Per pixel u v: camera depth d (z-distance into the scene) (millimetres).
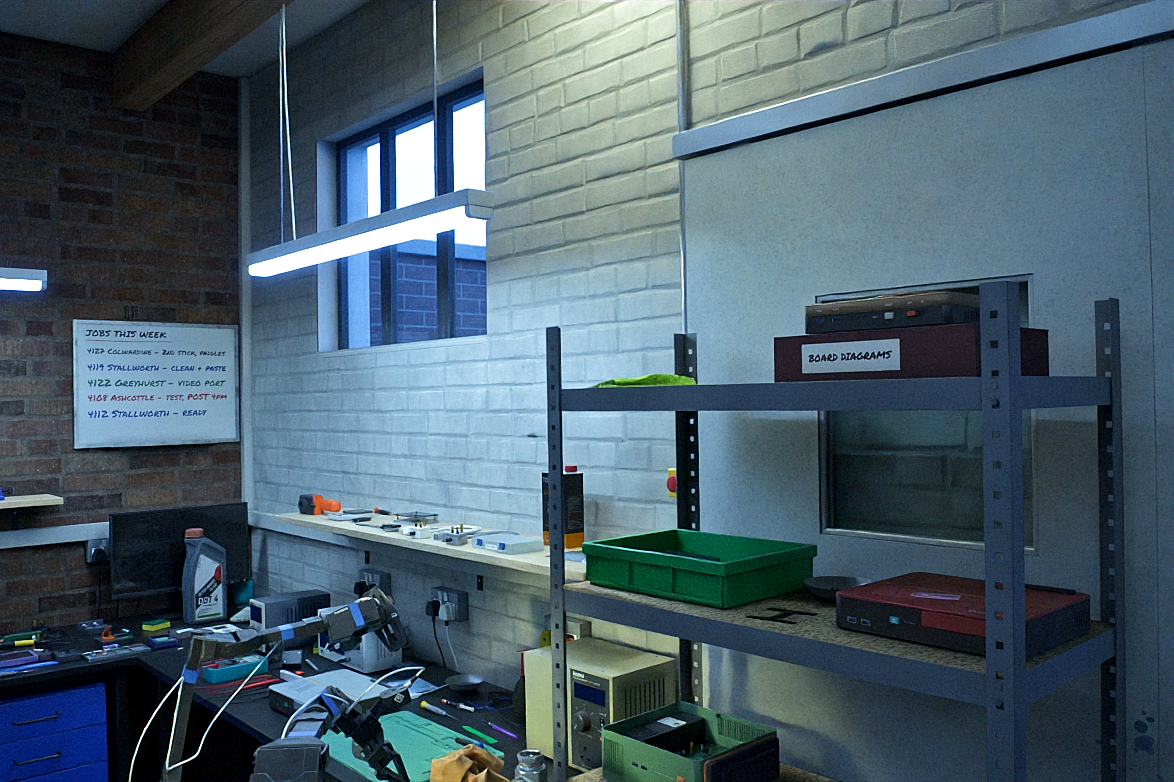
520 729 2430
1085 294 1550
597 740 2088
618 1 2453
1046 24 1658
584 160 2553
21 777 2968
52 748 3032
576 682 2137
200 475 4019
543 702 2224
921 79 1754
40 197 3625
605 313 2494
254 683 2856
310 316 3729
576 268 2576
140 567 3672
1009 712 1191
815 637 1428
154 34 3428
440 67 3057
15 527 3538
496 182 2838
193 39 3137
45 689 3083
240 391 4135
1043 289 1601
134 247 3857
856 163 1865
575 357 2582
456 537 2526
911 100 1795
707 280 2149
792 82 2058
